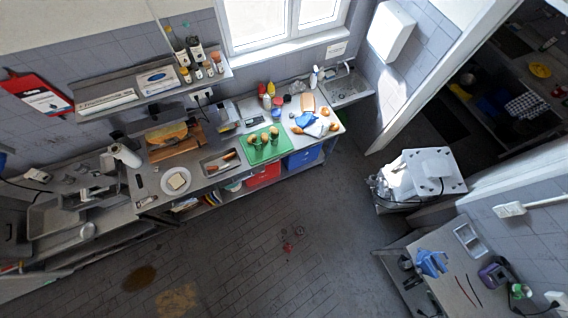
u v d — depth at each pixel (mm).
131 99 1340
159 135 1645
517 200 1395
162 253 2330
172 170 1750
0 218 1447
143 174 1744
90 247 1929
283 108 2061
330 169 2802
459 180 1898
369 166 2843
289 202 2608
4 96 1260
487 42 2596
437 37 1475
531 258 1447
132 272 2246
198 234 2422
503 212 1457
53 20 1076
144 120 1544
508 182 1490
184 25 1244
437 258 1477
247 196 2616
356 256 2399
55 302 2118
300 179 2731
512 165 1828
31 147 1606
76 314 2087
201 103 1950
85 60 1280
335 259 2378
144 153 1817
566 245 1247
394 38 1633
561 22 2404
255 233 2451
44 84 1256
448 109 3270
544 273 1408
